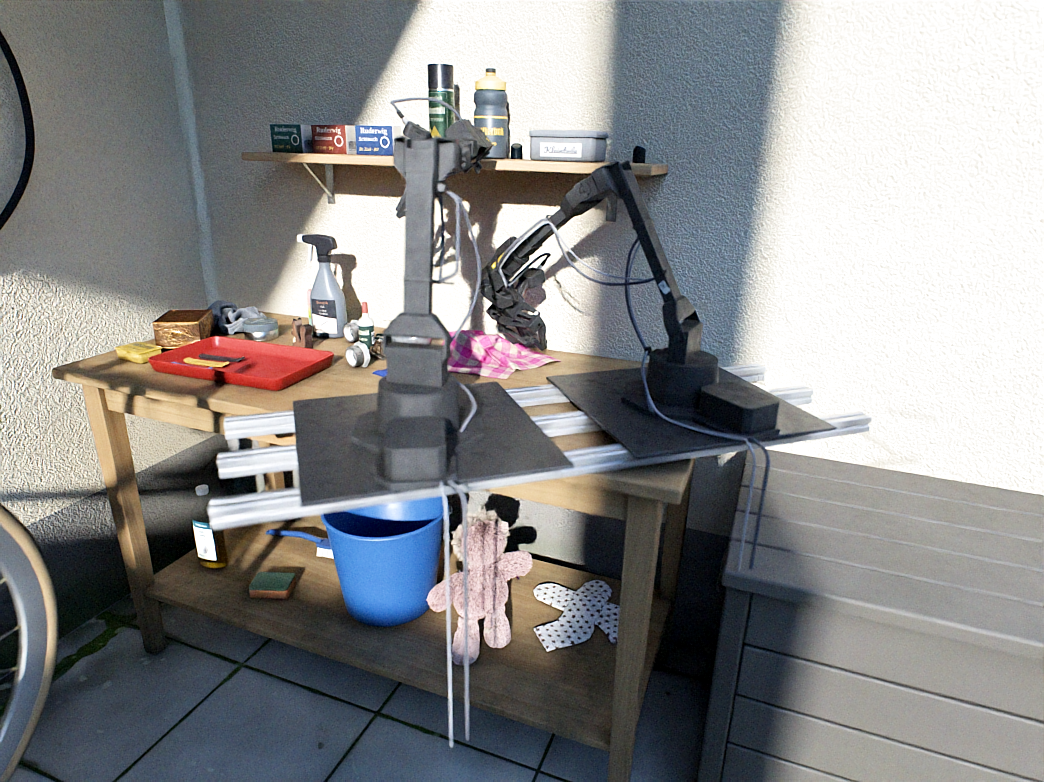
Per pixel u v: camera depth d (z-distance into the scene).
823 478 1.395
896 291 1.350
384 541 1.424
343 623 1.547
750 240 1.420
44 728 1.494
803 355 1.455
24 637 0.987
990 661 0.983
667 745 1.489
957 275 1.302
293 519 1.947
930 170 1.265
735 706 1.171
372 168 1.693
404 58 1.572
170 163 1.854
